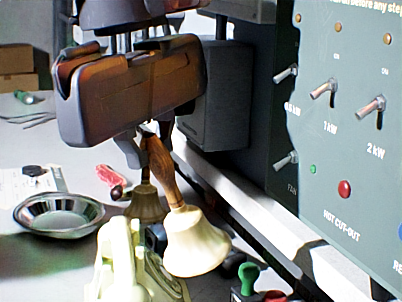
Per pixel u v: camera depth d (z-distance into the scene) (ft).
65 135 1.764
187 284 2.843
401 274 1.627
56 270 2.904
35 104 6.098
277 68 2.220
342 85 1.835
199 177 3.905
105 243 2.598
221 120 3.074
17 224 3.204
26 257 3.010
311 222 2.081
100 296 2.380
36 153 4.602
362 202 1.787
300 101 2.085
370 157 1.732
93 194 3.864
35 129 5.229
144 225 3.454
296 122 2.124
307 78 2.027
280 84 2.209
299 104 2.093
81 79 1.702
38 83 12.781
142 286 2.262
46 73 14.145
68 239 3.235
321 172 1.995
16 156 4.515
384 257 1.699
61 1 10.333
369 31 1.677
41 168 4.174
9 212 3.528
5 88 12.595
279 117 2.239
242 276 2.539
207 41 3.088
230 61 2.990
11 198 3.730
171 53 2.023
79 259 3.026
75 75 1.701
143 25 1.847
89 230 3.184
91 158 4.540
